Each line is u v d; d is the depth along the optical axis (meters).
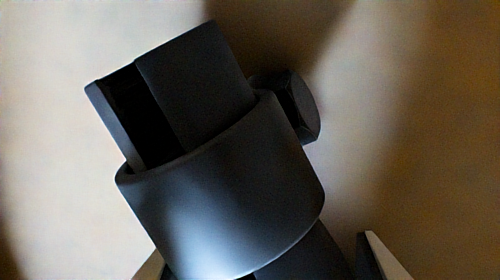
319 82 0.128
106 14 0.137
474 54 0.115
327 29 0.122
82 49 0.143
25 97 0.156
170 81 0.080
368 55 0.122
